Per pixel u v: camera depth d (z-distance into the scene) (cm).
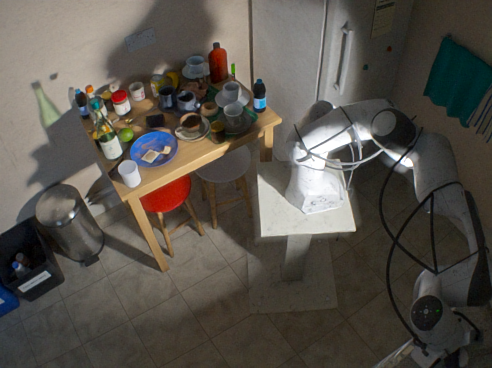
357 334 179.8
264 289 196.4
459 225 212.1
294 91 191.2
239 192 236.4
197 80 179.6
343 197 143.7
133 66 176.4
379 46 167.2
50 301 193.1
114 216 228.0
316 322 185.2
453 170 78.9
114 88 178.7
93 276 203.4
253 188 238.0
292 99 196.6
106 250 213.7
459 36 154.7
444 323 63.6
